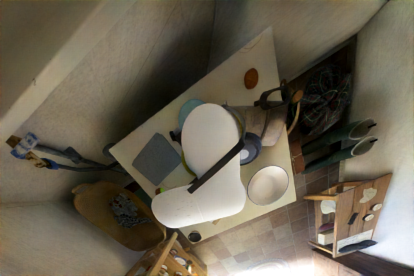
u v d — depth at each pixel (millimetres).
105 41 280
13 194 584
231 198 212
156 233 1122
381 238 1224
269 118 381
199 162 180
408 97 697
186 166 301
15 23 117
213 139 160
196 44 374
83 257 777
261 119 387
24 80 137
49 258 636
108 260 912
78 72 305
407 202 929
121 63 330
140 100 455
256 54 361
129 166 513
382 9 628
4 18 115
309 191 1318
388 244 1199
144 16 274
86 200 799
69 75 303
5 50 125
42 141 419
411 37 605
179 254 1444
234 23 371
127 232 1046
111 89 375
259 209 662
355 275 1354
